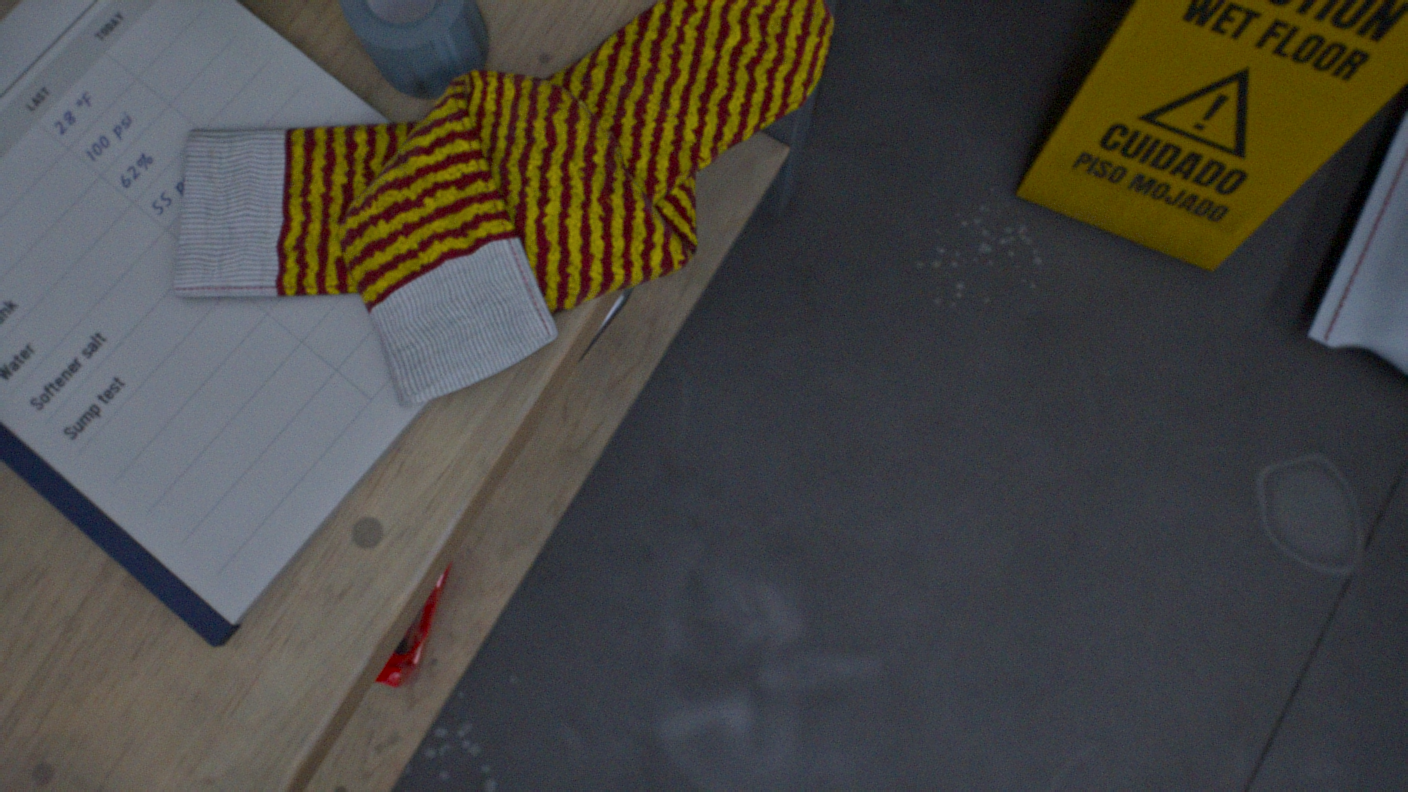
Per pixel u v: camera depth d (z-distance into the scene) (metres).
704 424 1.390
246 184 0.483
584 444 1.138
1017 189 1.433
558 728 1.322
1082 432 1.387
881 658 1.336
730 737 1.320
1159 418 1.390
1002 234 1.436
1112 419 1.390
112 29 0.506
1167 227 1.382
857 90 1.473
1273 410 1.392
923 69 1.479
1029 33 1.488
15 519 0.474
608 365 1.153
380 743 1.083
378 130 0.488
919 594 1.350
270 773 0.454
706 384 1.399
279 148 0.486
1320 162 1.207
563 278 0.463
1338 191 1.446
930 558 1.358
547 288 0.464
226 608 0.458
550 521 1.123
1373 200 1.376
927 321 1.414
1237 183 1.277
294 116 0.498
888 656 1.337
